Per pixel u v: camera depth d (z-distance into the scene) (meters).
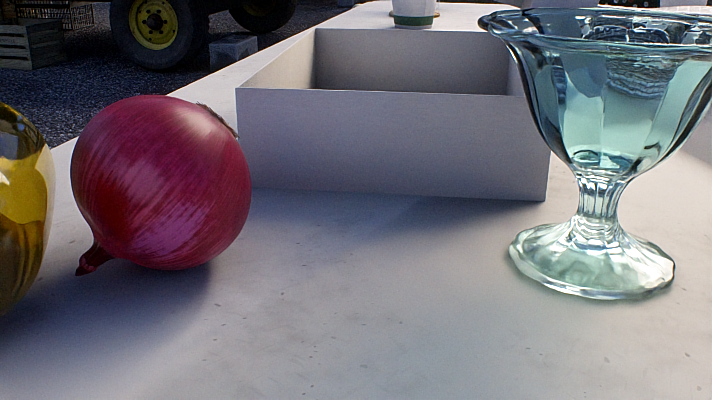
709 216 0.365
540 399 0.222
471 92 0.619
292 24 6.793
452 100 0.371
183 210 0.265
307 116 0.385
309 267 0.310
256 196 0.391
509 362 0.242
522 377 0.233
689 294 0.286
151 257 0.278
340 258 0.318
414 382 0.231
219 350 0.248
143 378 0.232
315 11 7.888
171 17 4.355
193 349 0.249
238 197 0.284
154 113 0.268
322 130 0.387
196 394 0.224
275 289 0.291
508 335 0.258
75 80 4.293
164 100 0.278
